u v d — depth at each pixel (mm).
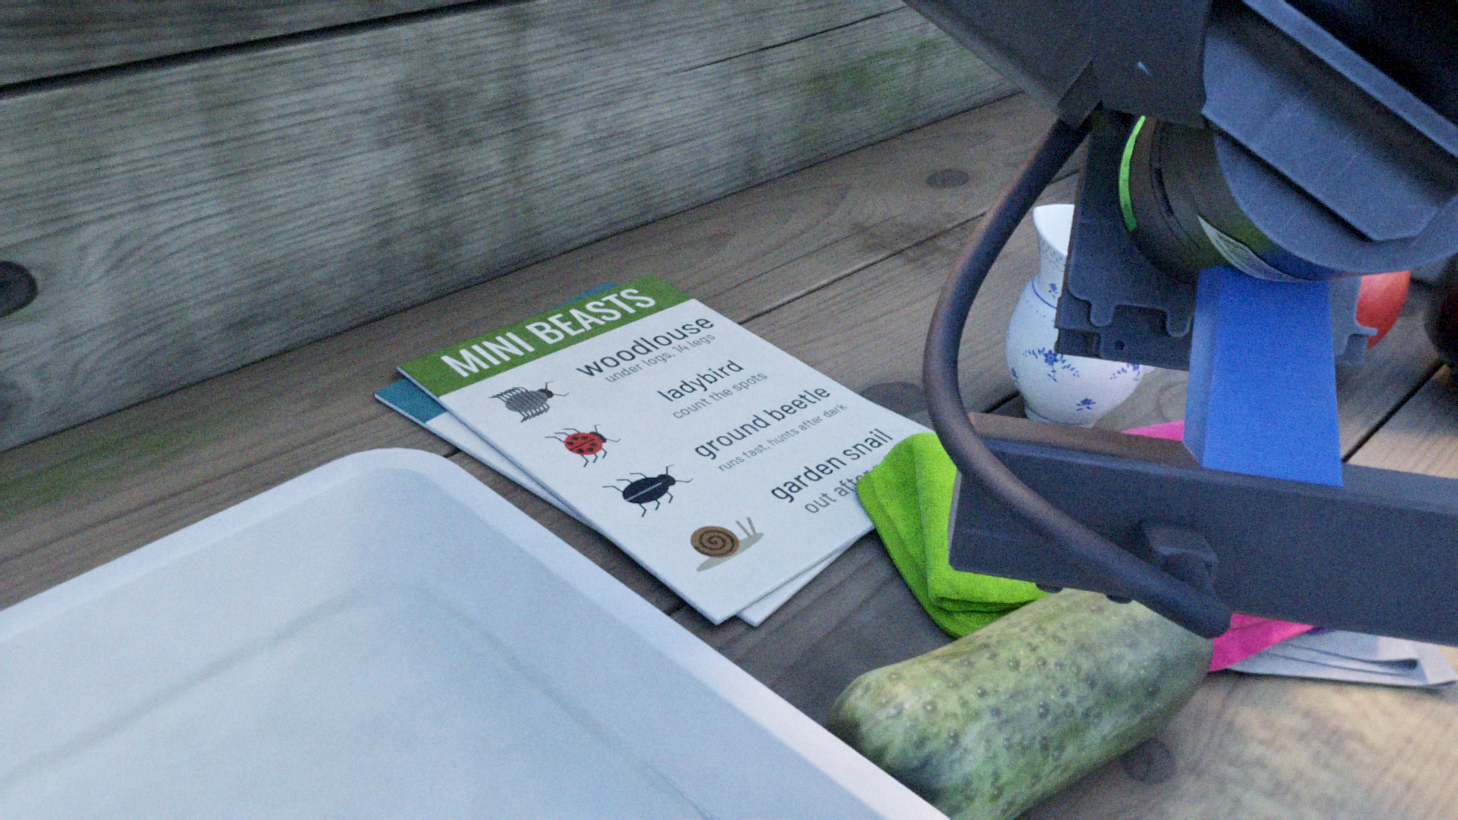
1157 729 374
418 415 517
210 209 498
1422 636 250
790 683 408
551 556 370
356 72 519
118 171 465
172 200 485
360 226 554
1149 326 331
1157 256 311
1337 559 249
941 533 446
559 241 648
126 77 453
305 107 509
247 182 505
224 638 378
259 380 536
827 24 731
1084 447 258
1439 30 213
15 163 437
